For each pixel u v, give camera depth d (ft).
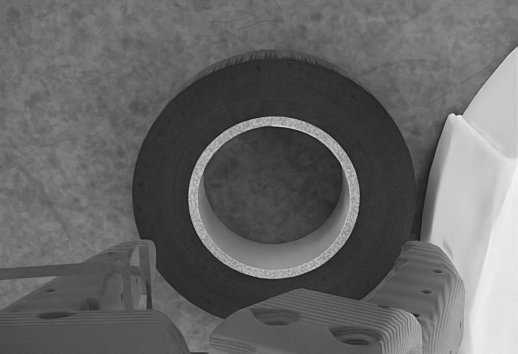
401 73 0.678
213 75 0.616
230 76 0.617
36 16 0.668
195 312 0.740
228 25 0.668
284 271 0.660
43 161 0.702
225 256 0.657
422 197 0.707
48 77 0.682
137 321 0.297
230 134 0.629
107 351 0.274
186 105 0.623
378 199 0.642
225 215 0.714
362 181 0.638
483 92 0.664
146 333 0.285
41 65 0.679
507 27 0.666
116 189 0.708
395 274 0.449
